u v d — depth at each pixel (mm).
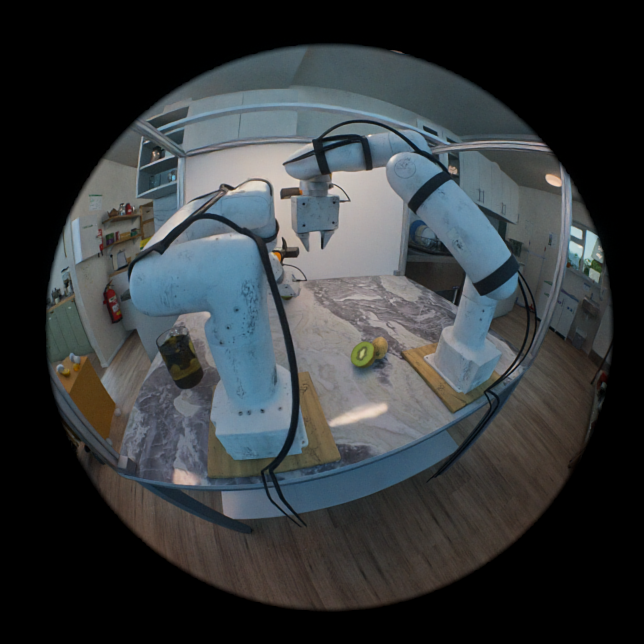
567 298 1714
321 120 1179
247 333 205
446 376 397
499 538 346
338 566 448
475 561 290
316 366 464
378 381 422
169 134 647
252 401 247
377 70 613
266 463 252
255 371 230
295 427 187
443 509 645
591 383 946
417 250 1655
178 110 542
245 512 526
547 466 572
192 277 161
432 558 406
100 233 1114
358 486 662
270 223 425
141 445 229
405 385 409
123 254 1531
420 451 779
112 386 1169
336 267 995
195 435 283
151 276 151
